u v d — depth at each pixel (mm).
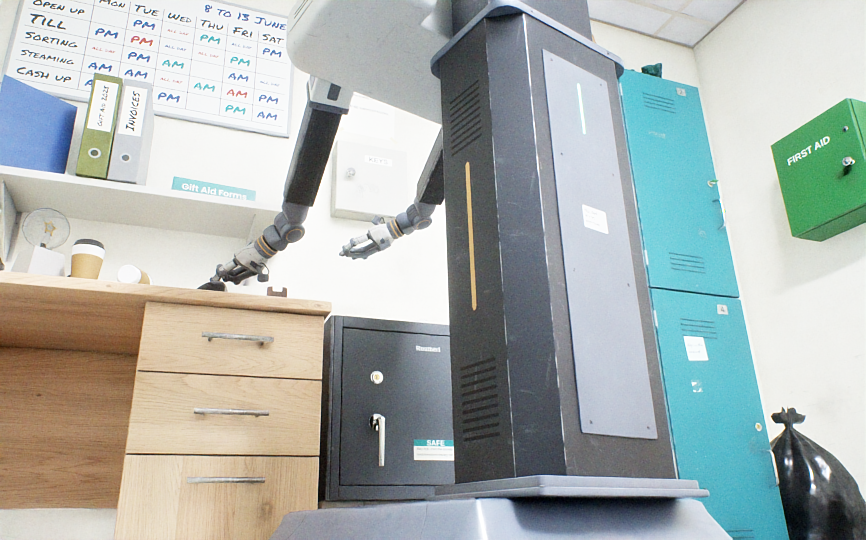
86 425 1760
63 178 1782
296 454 1434
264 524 1364
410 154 2510
